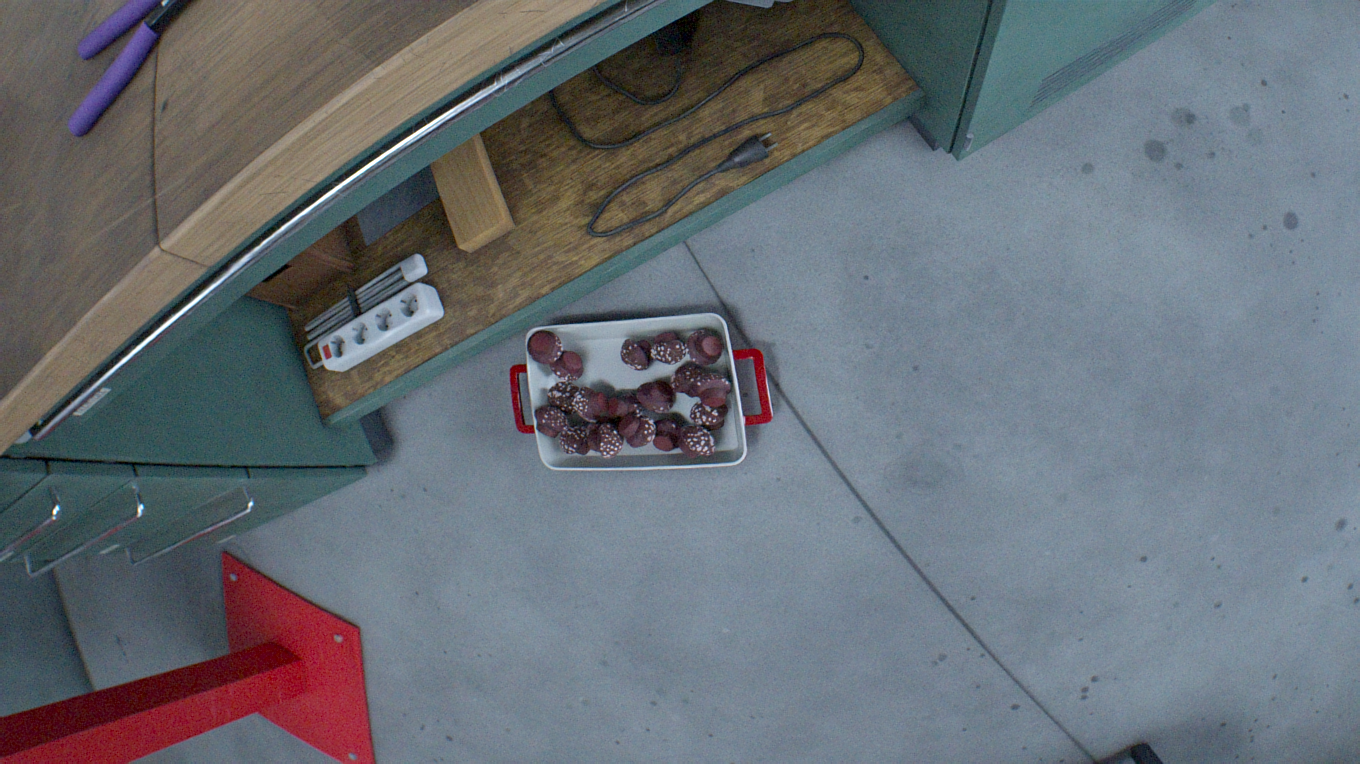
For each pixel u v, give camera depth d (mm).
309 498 758
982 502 926
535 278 889
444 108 282
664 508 924
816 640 826
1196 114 1187
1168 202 1120
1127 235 1099
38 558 302
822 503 932
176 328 285
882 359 1028
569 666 780
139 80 230
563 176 952
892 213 1125
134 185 204
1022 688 773
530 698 739
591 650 799
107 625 586
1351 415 935
